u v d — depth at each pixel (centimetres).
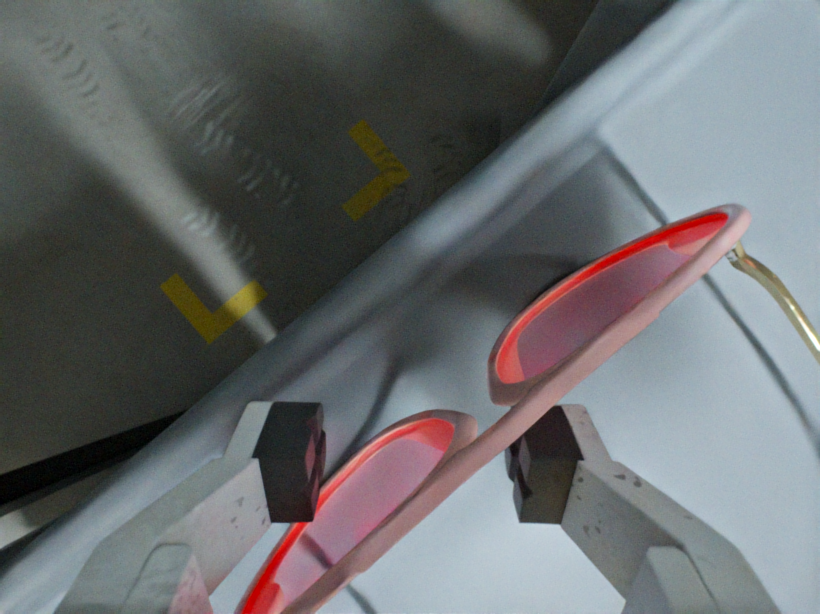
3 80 98.7
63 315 96.8
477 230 13.9
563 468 8.3
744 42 14.9
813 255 14.6
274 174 99.7
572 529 8.8
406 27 102.2
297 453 8.2
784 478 14.3
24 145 98.2
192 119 99.7
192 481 7.6
